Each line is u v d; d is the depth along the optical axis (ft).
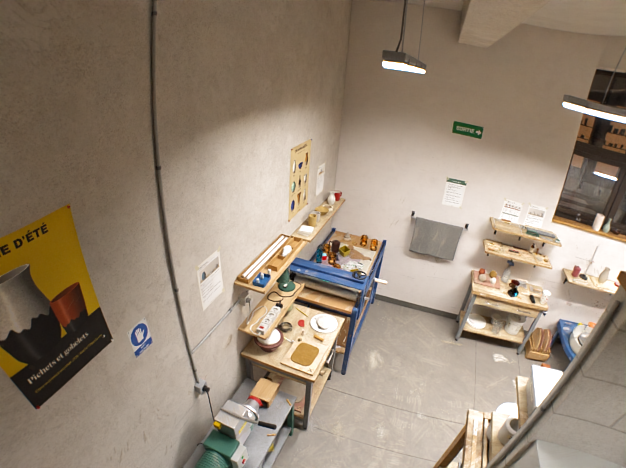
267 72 6.075
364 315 11.996
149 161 3.950
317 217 10.100
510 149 9.727
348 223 13.012
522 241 10.803
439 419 9.007
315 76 8.298
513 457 3.503
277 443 7.696
